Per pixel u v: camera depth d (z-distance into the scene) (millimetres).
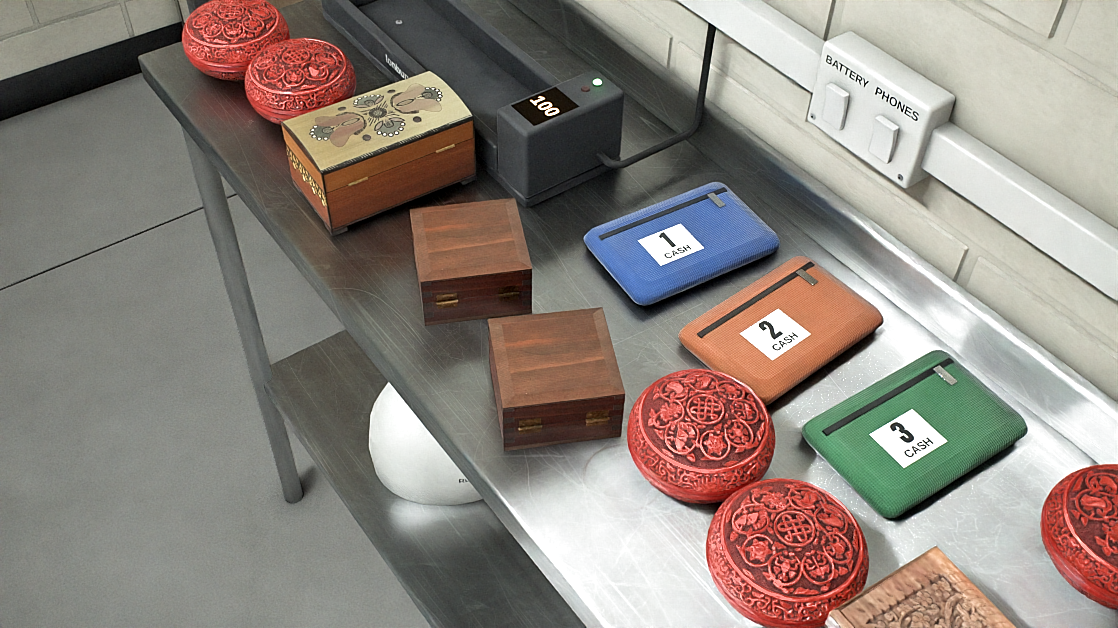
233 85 1275
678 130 1221
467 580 1492
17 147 2604
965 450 916
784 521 812
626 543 874
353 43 1330
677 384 905
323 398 1699
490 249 1011
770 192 1136
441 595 1476
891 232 1042
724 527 823
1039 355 938
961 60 892
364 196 1095
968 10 868
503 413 895
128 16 2712
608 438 943
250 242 2401
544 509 894
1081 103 820
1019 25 839
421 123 1095
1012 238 927
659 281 1043
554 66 1314
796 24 1021
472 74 1279
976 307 975
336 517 1934
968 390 959
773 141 1125
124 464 2001
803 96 1060
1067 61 819
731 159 1165
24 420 2063
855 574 798
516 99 1248
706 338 994
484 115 1226
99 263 2348
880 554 872
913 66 935
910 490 889
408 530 1543
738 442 869
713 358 983
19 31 2575
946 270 1005
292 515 1935
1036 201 862
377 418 1543
